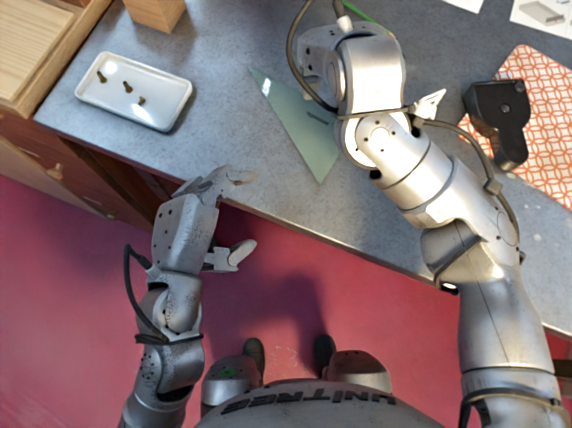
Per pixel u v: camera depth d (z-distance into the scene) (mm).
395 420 290
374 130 312
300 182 579
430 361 1337
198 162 587
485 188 346
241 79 631
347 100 316
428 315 1382
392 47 301
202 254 429
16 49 604
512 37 659
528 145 594
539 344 302
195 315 416
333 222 561
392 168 323
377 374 670
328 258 1440
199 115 611
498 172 586
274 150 594
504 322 308
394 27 663
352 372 678
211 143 597
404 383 1316
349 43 306
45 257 1435
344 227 559
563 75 632
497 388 284
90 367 1324
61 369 1322
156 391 396
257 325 1369
